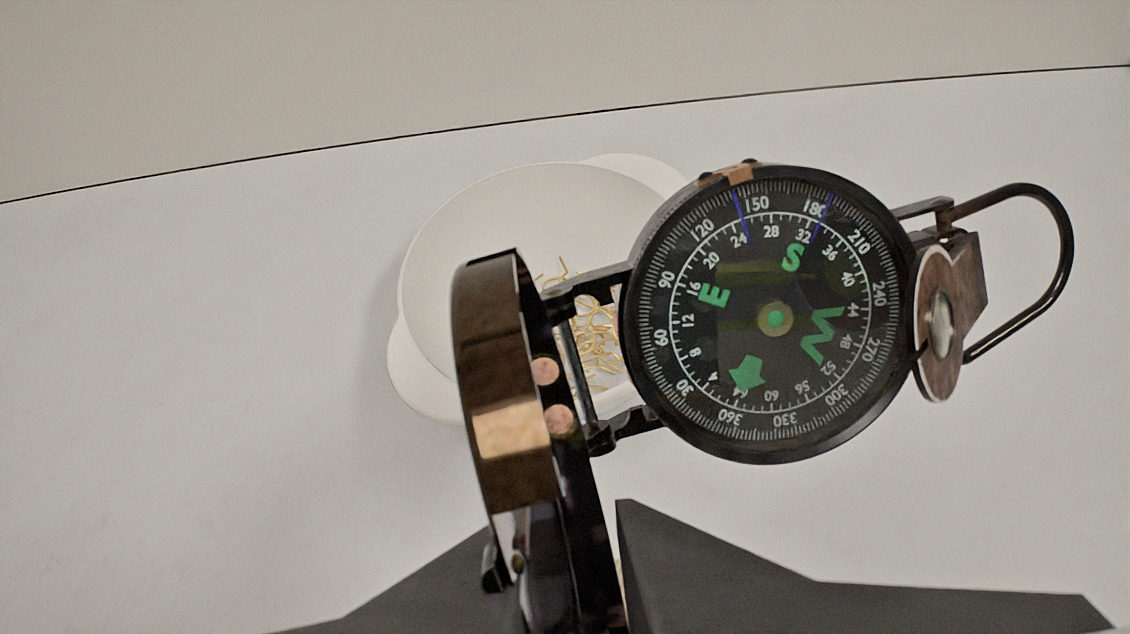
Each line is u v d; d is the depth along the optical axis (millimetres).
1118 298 396
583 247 418
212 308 454
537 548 105
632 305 140
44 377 440
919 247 144
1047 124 466
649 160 391
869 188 452
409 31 448
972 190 444
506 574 83
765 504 359
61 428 420
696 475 370
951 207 146
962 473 356
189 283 466
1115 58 484
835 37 468
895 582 333
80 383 435
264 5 425
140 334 449
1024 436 362
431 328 379
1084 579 322
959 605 66
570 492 138
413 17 441
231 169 516
